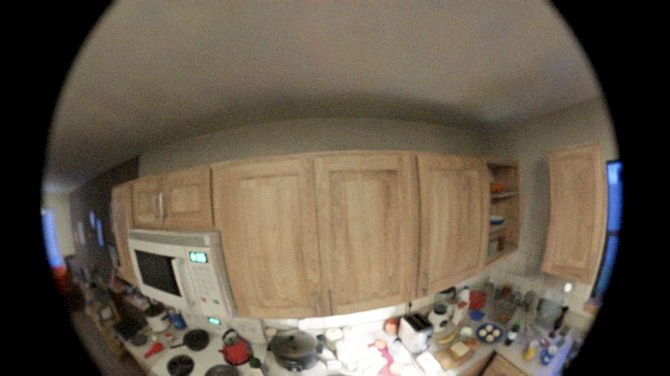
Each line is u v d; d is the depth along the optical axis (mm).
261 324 866
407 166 693
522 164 781
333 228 667
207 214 616
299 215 660
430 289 701
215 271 553
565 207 299
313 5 256
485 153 1114
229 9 204
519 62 244
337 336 846
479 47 292
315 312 651
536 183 653
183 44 243
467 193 727
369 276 674
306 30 345
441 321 801
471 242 728
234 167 631
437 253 705
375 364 664
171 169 890
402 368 582
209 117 737
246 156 948
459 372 404
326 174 663
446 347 636
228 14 219
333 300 658
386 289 681
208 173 619
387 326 924
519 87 380
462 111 804
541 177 599
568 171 268
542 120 491
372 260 676
